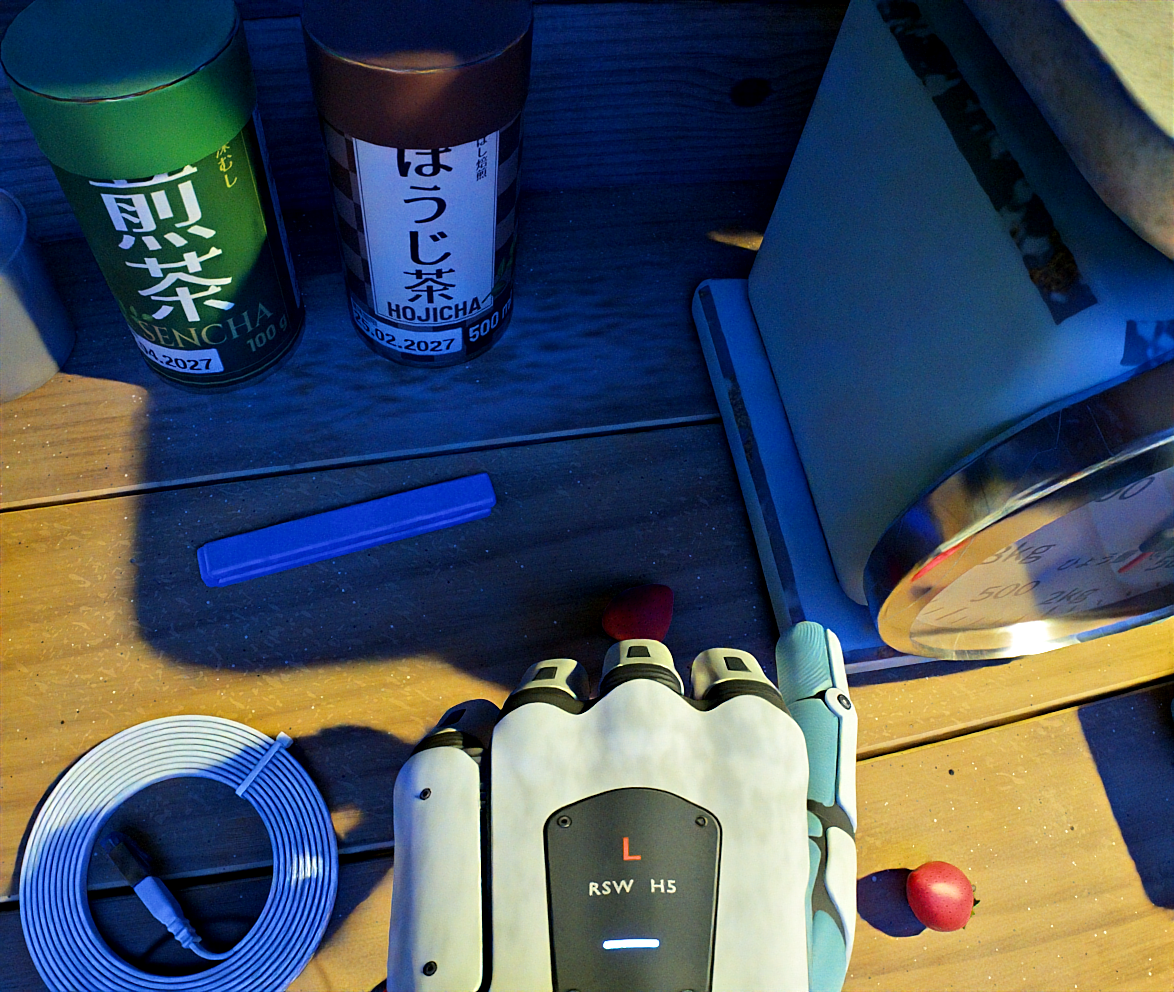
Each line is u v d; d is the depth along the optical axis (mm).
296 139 397
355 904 278
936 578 222
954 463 230
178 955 264
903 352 249
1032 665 342
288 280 353
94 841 276
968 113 211
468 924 132
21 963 257
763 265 346
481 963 127
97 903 269
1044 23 134
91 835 273
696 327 393
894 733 324
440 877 139
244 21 338
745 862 136
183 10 257
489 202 313
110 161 253
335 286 401
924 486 246
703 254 433
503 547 345
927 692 333
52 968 252
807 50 408
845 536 297
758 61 409
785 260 324
